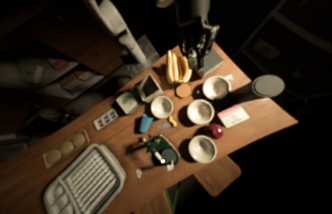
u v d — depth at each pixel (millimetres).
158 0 189
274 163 1160
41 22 917
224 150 456
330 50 788
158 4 197
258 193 1160
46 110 1301
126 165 545
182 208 1287
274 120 435
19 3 843
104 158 508
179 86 521
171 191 1333
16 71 1386
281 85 314
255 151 1199
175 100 531
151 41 1637
